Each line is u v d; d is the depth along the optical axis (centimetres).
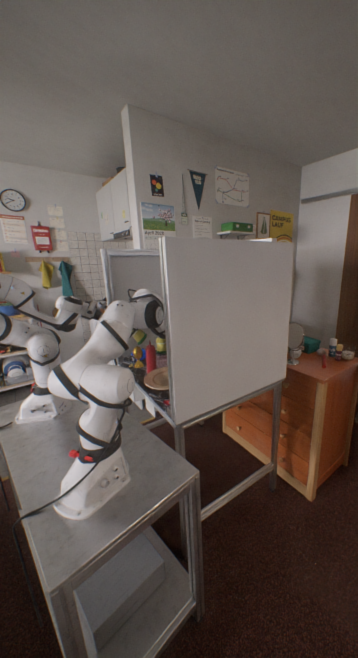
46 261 300.5
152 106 174.3
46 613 103.4
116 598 88.5
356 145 238.5
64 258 311.1
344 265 268.5
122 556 101.1
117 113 181.9
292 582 112.3
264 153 252.9
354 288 264.4
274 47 127.3
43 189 287.3
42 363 105.0
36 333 107.9
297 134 216.0
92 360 76.2
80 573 58.1
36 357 102.1
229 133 212.7
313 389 135.2
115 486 77.1
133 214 193.3
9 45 124.0
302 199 297.5
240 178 240.4
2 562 121.3
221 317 101.2
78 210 311.9
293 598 107.0
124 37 120.5
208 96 164.5
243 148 236.1
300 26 116.1
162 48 127.0
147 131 181.7
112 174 307.9
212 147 216.1
